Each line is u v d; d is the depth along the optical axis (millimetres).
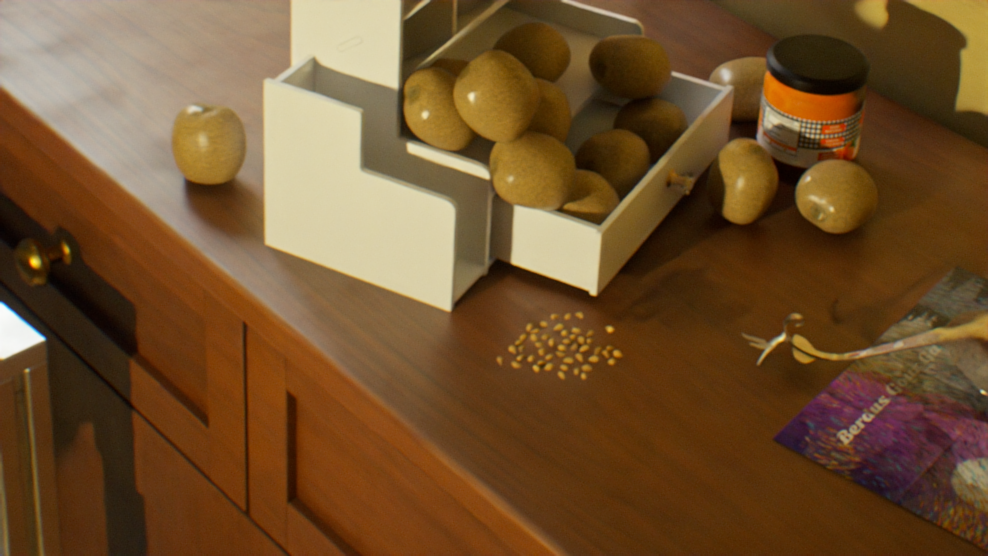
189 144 1224
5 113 1334
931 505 1029
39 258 1332
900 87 1407
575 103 1251
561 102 1183
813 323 1160
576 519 1005
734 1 1508
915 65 1390
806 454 1058
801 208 1233
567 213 1159
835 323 1161
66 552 1540
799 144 1270
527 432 1061
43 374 1253
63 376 1426
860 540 1004
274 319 1136
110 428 1390
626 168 1198
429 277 1145
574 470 1037
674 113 1255
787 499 1027
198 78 1358
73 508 1504
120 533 1450
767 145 1287
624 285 1181
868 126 1358
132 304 1325
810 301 1179
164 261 1253
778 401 1096
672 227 1237
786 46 1284
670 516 1011
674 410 1084
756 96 1330
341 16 1150
